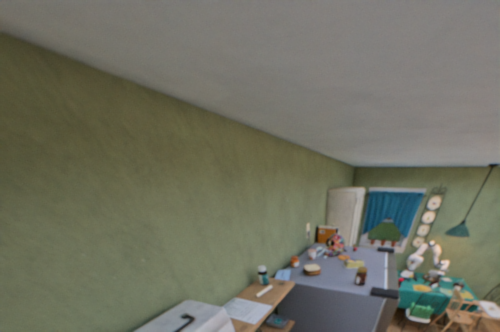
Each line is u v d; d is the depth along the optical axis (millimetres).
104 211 381
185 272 583
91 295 391
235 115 578
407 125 660
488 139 868
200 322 486
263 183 854
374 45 266
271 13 217
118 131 375
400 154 1438
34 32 251
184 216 540
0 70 254
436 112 529
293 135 841
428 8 208
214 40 261
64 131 314
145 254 468
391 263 1313
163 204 481
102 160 363
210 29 242
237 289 846
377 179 2976
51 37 259
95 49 283
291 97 443
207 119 541
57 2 207
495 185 2604
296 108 513
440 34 245
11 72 262
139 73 348
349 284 1050
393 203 3054
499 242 3001
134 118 393
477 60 297
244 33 247
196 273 622
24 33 253
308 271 1117
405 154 1434
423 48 271
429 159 1766
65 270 349
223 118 589
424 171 2742
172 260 536
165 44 270
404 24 230
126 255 432
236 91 416
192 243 583
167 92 425
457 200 2833
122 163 391
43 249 320
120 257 422
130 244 434
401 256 3626
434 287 3105
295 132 785
